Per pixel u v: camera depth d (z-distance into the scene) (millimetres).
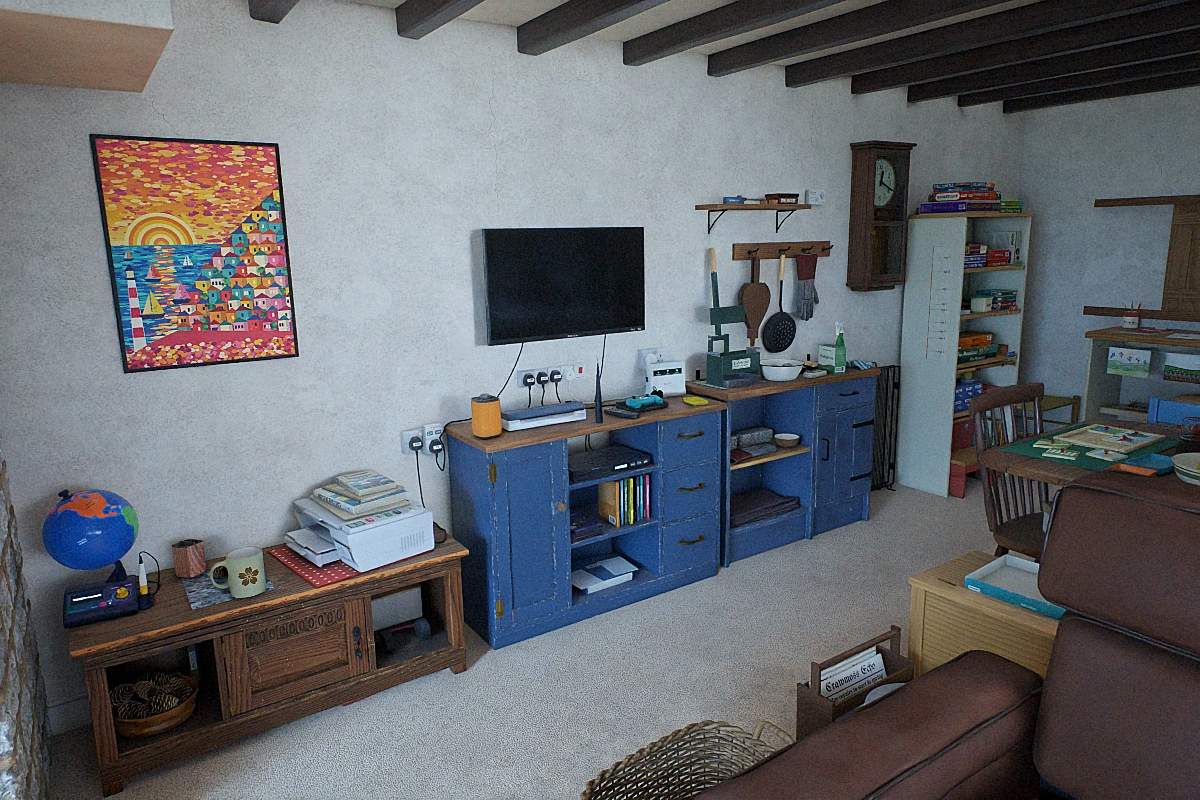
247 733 2322
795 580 3373
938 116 4403
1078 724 1363
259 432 2625
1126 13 2580
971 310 4447
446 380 2975
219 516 2595
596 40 3116
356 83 2631
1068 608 1403
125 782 2197
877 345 4410
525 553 2842
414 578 2550
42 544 2333
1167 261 4331
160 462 2474
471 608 2981
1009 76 3773
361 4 2603
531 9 2703
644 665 2730
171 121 2353
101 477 2391
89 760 2295
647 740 2326
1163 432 2823
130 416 2409
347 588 2420
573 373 3222
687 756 1910
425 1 2458
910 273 4389
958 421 4483
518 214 3039
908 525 3976
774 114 3709
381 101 2686
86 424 2348
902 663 2310
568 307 3094
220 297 2483
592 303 3155
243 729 2314
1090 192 4634
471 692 2589
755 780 1228
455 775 2193
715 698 2529
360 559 2427
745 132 3625
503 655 2813
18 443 2263
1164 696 1261
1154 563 1258
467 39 2822
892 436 4618
